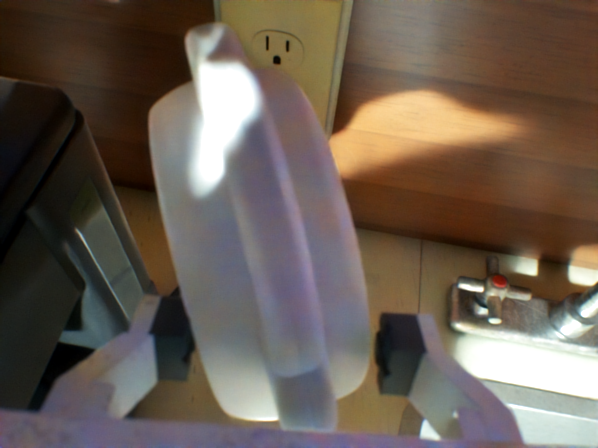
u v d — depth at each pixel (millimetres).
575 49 308
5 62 403
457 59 329
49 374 374
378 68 346
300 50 310
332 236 129
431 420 130
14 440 89
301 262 102
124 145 464
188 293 128
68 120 219
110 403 106
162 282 461
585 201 417
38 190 209
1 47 390
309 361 113
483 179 417
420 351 128
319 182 130
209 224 125
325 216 129
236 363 133
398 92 360
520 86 337
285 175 103
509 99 348
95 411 104
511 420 111
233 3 293
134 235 488
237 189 101
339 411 405
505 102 350
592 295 394
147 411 396
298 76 328
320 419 124
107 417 104
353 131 399
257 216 100
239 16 299
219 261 125
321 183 130
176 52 365
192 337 141
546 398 418
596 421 411
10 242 194
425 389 130
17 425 92
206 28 140
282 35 304
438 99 358
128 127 442
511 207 440
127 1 337
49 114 212
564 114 350
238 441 93
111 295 301
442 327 451
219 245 125
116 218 288
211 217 125
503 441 106
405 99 364
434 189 439
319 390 121
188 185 129
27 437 89
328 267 129
